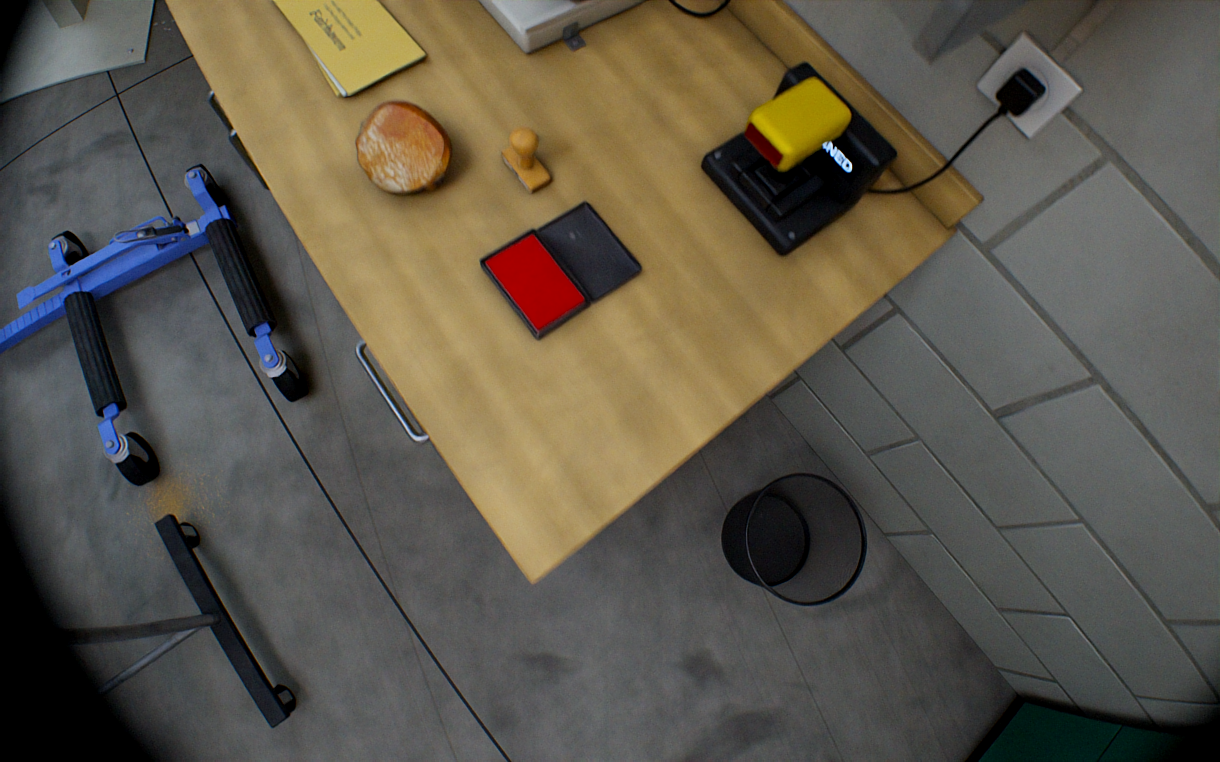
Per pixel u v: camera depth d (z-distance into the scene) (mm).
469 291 657
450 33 789
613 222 718
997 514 1082
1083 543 930
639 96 797
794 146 579
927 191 784
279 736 1138
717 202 753
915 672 1399
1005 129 669
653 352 664
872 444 1313
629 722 1270
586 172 739
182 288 1466
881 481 1372
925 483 1225
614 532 1422
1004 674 1405
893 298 989
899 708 1361
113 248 1315
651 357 661
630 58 820
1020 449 942
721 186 747
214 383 1395
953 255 837
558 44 809
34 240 1434
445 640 1275
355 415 1427
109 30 1708
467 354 631
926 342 987
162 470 1298
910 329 999
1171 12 467
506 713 1238
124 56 1681
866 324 1089
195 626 1025
